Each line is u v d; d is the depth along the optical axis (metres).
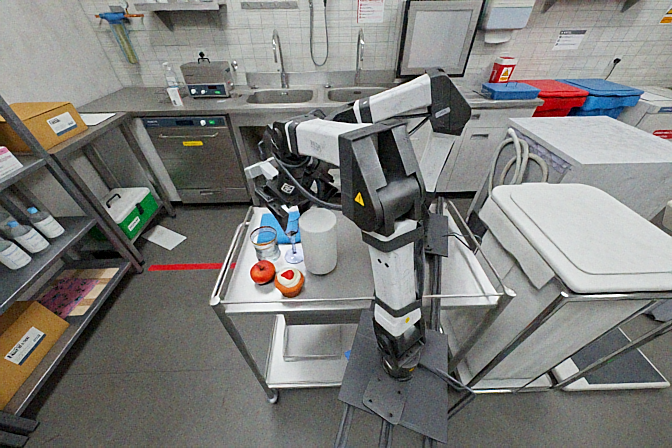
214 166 2.019
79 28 1.828
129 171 2.062
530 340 0.880
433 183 0.685
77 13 1.816
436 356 0.528
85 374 1.298
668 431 1.099
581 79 2.149
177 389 1.243
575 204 0.841
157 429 1.126
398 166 0.323
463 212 2.256
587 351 1.298
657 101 1.925
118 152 1.952
